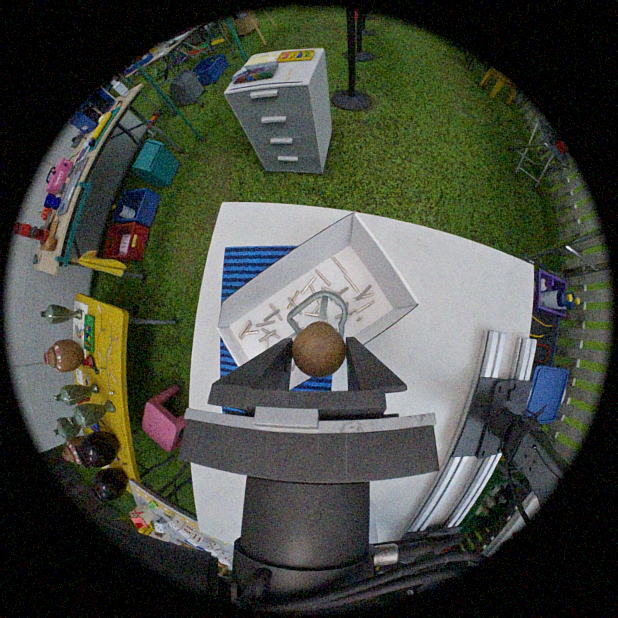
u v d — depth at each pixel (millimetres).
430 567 230
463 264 396
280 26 1293
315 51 518
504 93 910
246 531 54
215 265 465
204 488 464
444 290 401
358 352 130
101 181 1085
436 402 397
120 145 1098
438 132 1049
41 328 810
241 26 1163
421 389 403
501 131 973
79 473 1547
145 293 1278
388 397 412
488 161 998
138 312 1310
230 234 462
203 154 1279
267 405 76
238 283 454
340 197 1136
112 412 746
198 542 524
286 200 1163
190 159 1294
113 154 1077
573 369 652
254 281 320
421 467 57
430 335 404
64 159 533
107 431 778
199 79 1241
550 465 110
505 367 374
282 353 144
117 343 755
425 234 408
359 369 101
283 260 313
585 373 542
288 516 54
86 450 542
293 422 71
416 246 411
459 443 342
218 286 463
